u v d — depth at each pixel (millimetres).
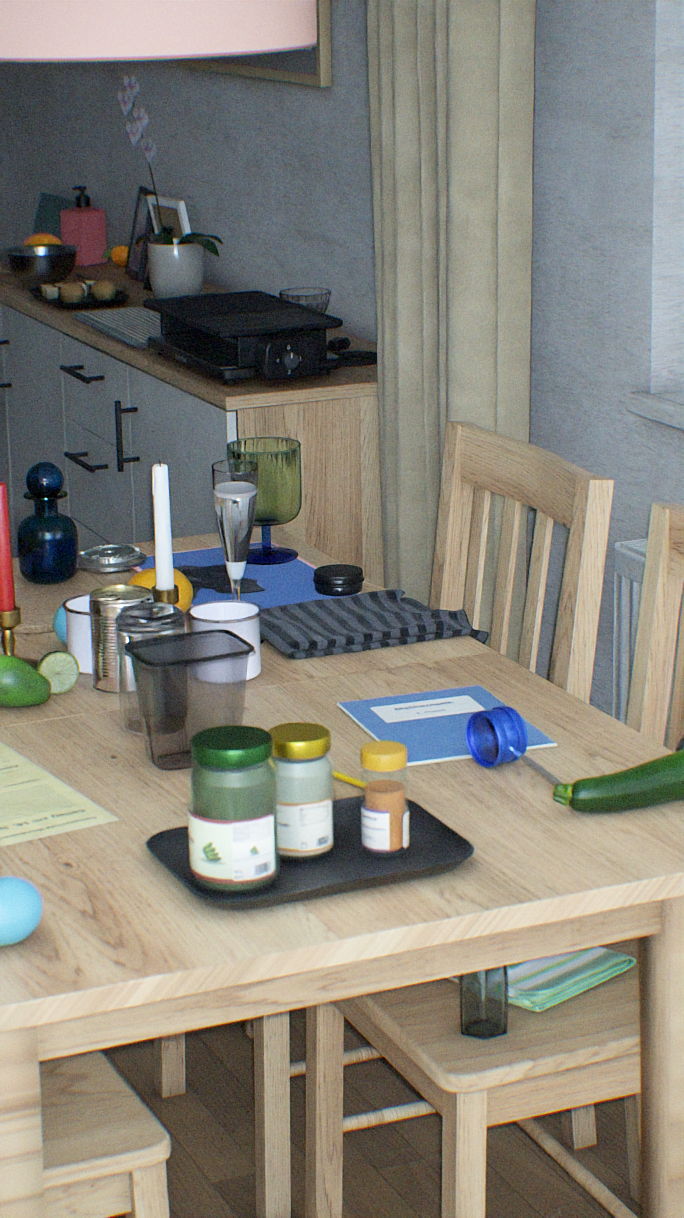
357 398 4306
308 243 4938
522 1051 2563
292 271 5033
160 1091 3456
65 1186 2368
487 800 2474
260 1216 3120
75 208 5759
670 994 2420
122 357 4685
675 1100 2456
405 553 4078
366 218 4665
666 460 3766
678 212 3725
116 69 5876
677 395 3765
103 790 2522
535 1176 3216
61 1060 2562
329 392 4277
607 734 2661
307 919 2193
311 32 2540
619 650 3709
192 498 4429
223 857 2223
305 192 4919
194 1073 3520
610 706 4030
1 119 6818
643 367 3793
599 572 3073
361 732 2683
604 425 3929
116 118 5921
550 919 2233
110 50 2383
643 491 3842
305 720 2725
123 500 4798
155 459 4590
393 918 2191
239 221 5268
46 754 2632
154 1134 2404
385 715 2725
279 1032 3044
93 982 2072
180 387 4406
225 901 2191
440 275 3846
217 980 2106
